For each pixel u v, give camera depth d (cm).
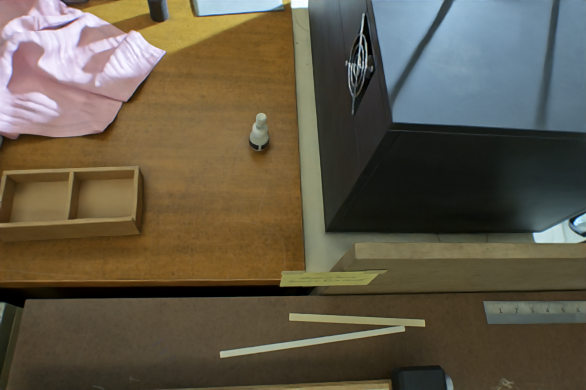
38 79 64.3
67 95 64.2
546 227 64.3
